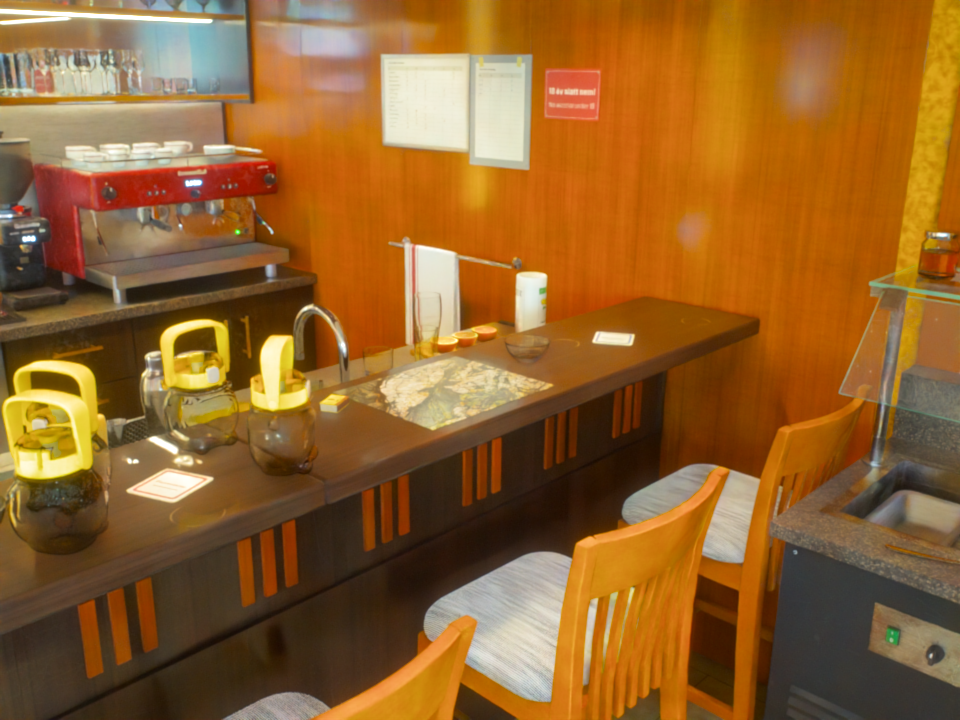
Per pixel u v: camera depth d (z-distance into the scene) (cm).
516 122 292.9
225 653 174.4
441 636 115.0
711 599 280.1
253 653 179.4
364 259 360.1
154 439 162.4
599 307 286.1
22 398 119.3
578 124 277.1
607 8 261.9
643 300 265.5
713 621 281.3
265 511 138.9
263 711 145.6
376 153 342.3
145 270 331.3
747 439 260.0
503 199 304.0
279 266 395.4
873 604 170.2
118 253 345.3
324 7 345.2
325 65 351.7
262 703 148.0
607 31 263.5
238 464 152.5
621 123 266.7
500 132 298.4
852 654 175.3
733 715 207.5
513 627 167.9
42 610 116.4
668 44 251.2
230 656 175.4
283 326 378.8
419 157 327.0
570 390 190.4
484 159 305.6
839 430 194.3
